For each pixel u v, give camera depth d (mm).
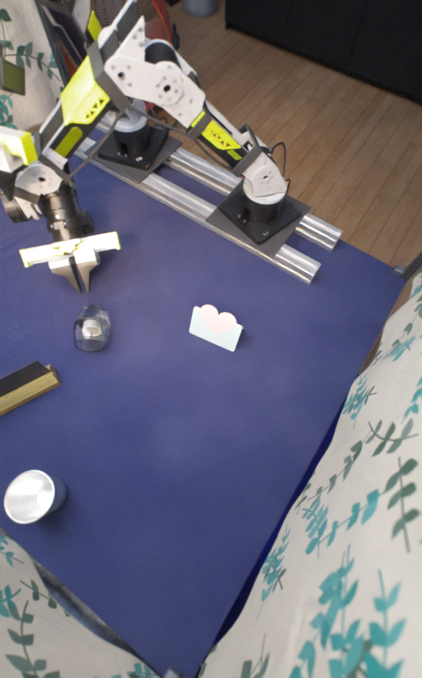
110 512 593
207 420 660
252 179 664
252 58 2538
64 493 584
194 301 761
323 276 797
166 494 607
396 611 235
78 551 568
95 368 695
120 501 600
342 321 752
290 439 650
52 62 917
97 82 442
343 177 2078
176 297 764
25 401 655
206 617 538
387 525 304
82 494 603
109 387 680
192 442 643
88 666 450
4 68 443
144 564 564
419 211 1987
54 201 603
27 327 726
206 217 810
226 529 587
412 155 2172
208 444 642
